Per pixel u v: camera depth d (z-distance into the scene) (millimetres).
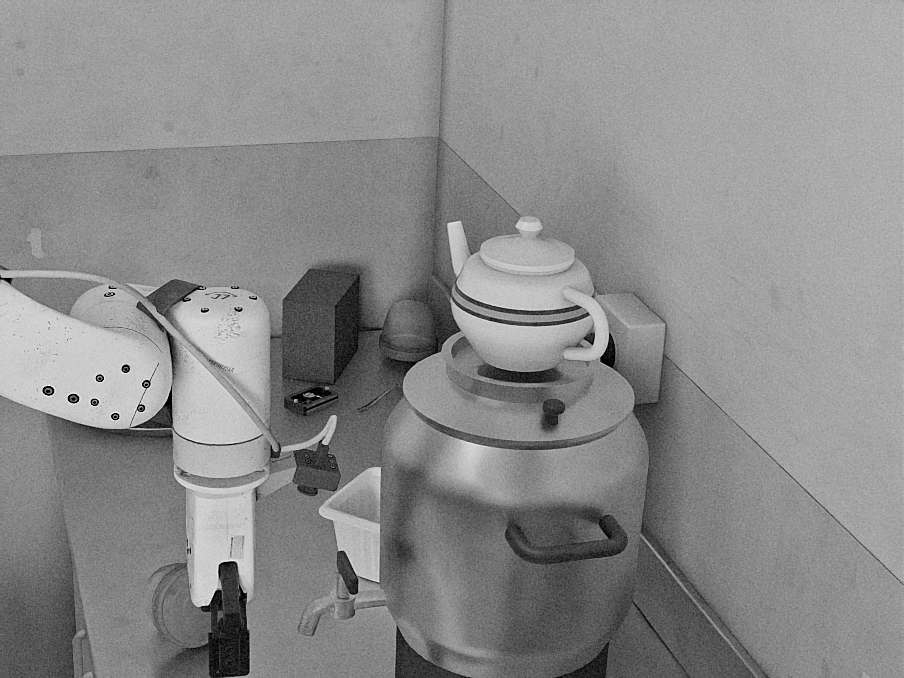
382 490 1369
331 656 1538
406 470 1315
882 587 1211
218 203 2152
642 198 1577
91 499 1795
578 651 1351
